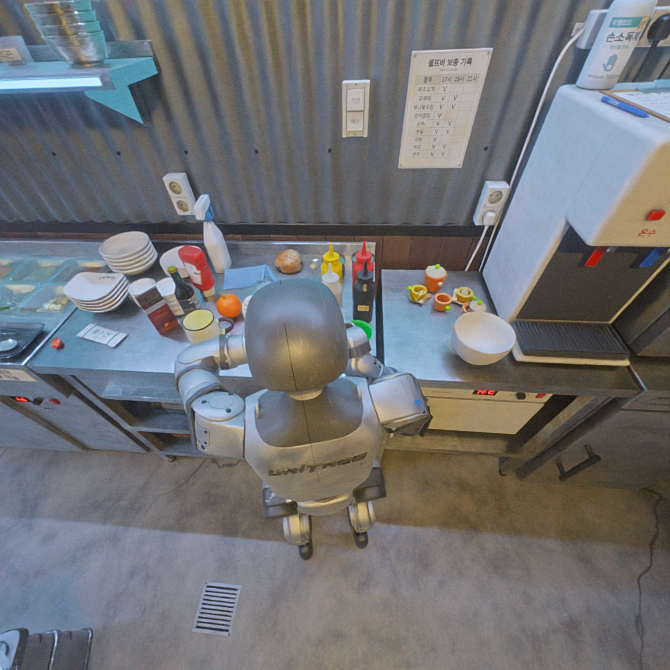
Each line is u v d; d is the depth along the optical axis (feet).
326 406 1.313
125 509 4.601
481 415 3.807
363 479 1.849
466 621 3.653
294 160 3.165
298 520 3.237
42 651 3.072
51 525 4.497
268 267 3.691
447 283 3.667
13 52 2.318
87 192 3.606
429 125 2.783
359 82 2.554
